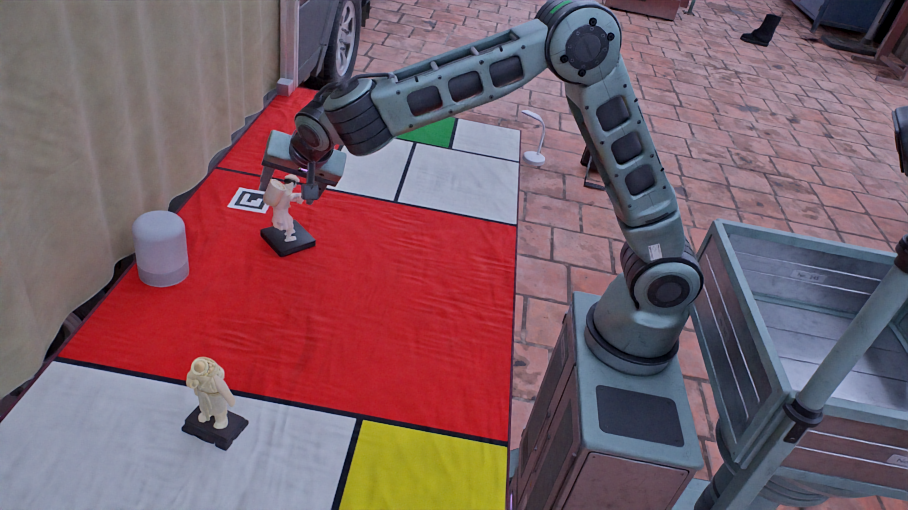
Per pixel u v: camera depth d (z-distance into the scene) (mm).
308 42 2908
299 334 1082
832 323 1306
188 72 1246
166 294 1107
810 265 1284
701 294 1245
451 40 4889
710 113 4529
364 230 1351
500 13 5681
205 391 848
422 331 1136
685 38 5999
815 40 6747
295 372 1015
